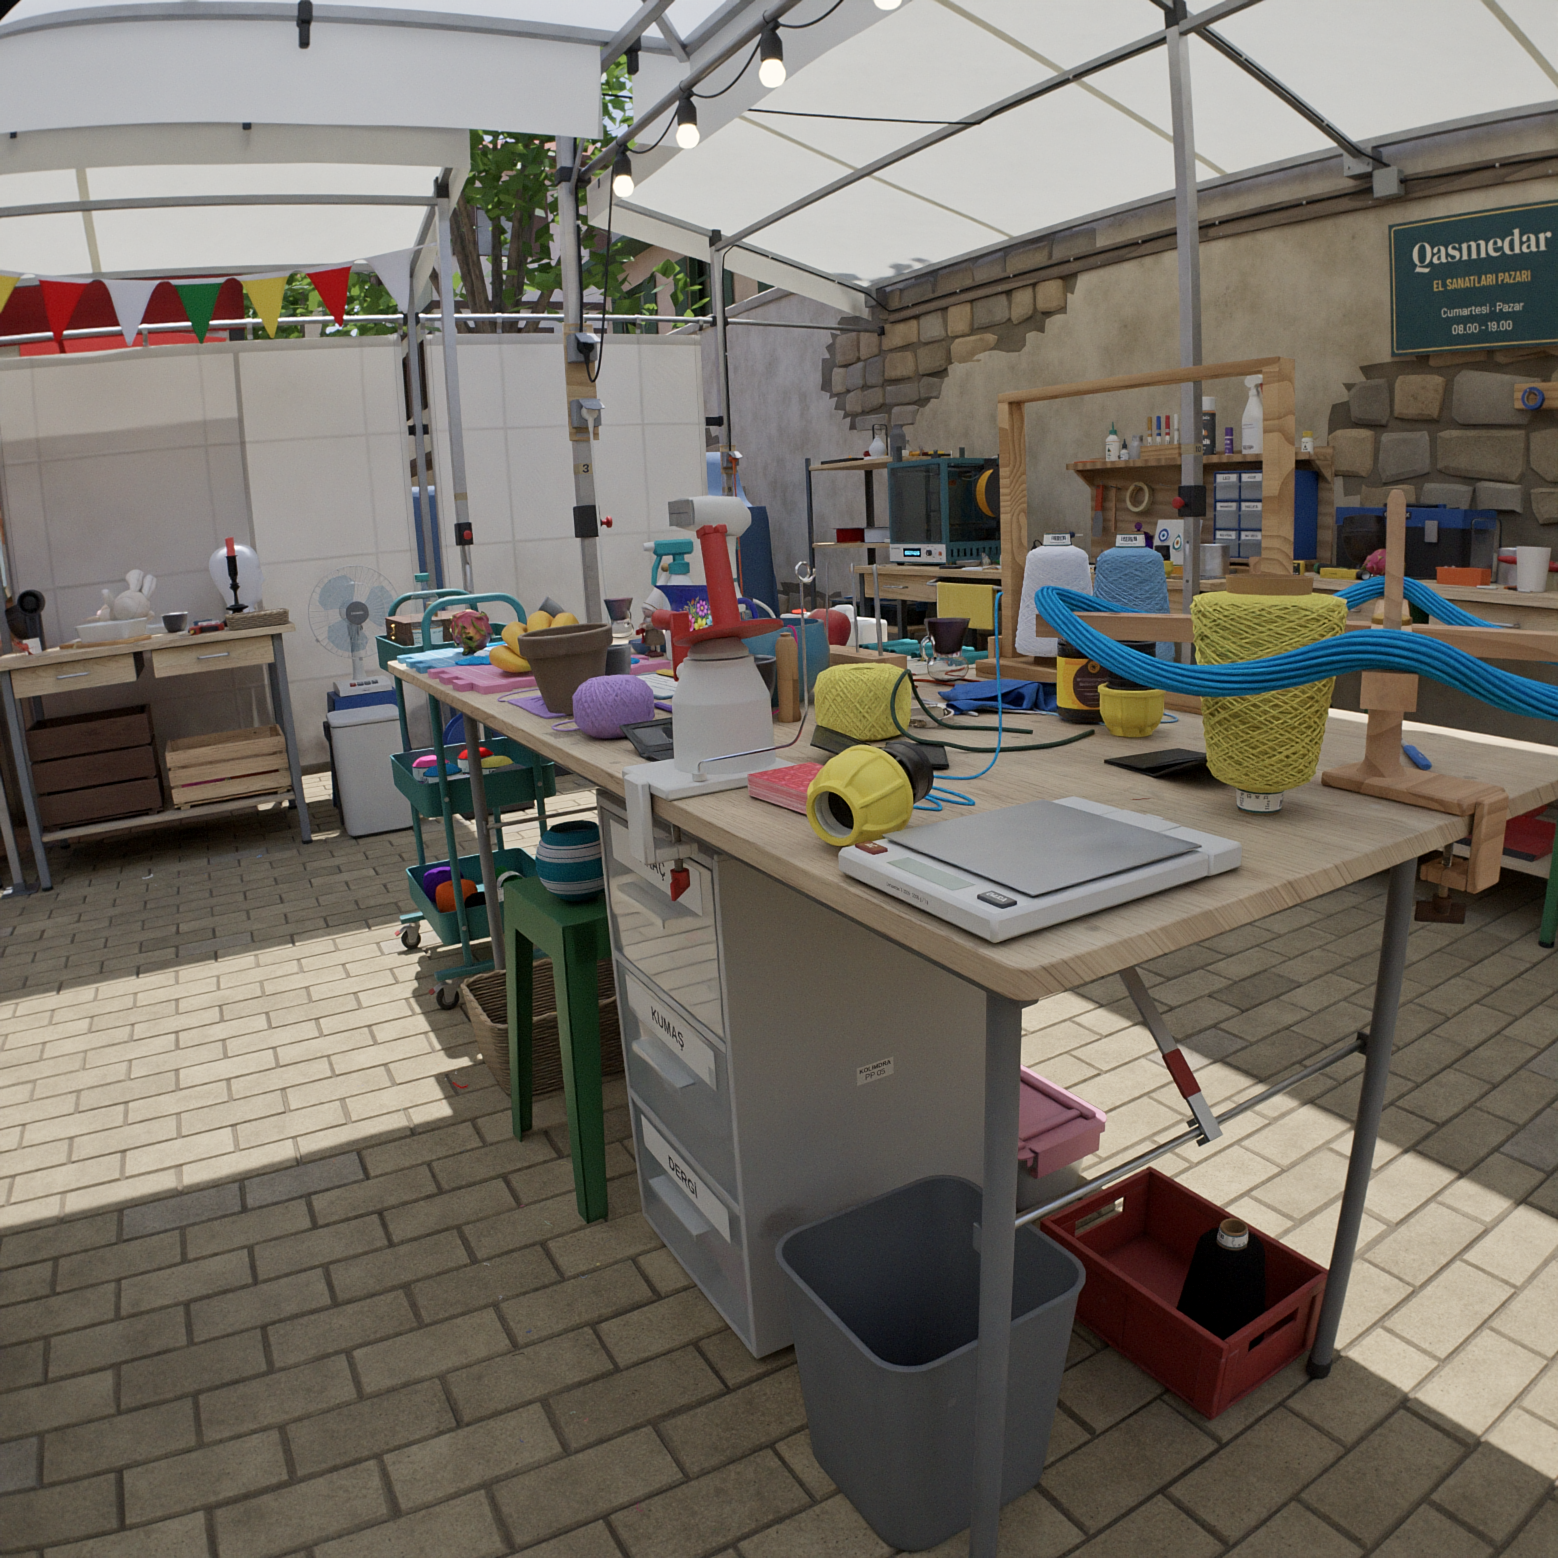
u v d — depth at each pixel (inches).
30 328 135.85
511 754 102.30
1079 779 34.70
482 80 79.59
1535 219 95.41
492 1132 69.85
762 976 43.94
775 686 49.29
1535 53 81.76
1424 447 114.64
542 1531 39.15
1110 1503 39.44
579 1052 58.57
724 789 35.08
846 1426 38.46
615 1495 41.08
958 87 118.14
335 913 113.08
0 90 60.97
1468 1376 43.16
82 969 98.37
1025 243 163.73
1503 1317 46.45
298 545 156.87
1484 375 106.02
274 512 153.93
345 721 137.41
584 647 49.14
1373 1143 41.30
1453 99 95.06
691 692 35.21
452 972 88.10
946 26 105.64
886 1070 48.45
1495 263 100.68
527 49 80.78
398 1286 54.56
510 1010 66.57
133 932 108.55
